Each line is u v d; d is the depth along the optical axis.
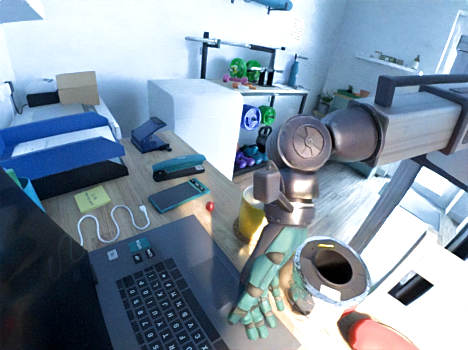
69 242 0.279
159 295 0.297
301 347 0.270
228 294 0.318
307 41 2.061
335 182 2.145
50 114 0.652
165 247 0.375
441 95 0.246
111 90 1.203
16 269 0.143
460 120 0.227
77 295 0.220
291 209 0.216
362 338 0.253
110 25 0.986
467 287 0.289
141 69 1.253
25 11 0.255
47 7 0.736
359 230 0.928
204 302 0.301
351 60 2.328
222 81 1.532
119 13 0.977
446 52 1.589
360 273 0.284
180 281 0.323
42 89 0.790
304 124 0.214
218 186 0.582
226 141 1.121
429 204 2.060
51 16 0.772
